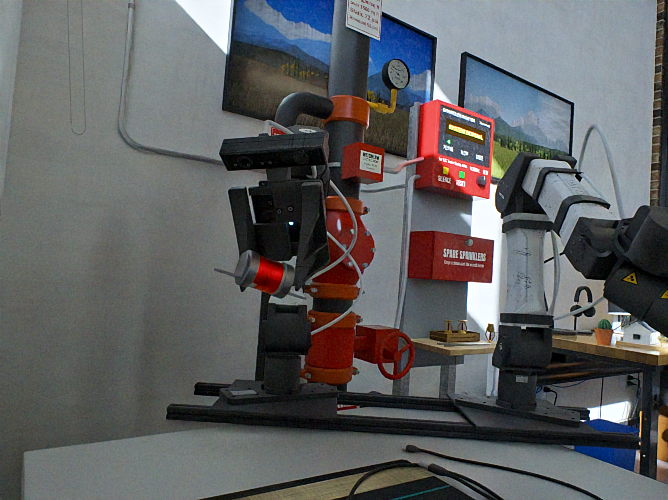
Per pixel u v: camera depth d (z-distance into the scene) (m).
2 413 1.312
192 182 1.611
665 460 2.828
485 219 2.479
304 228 0.531
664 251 0.487
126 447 0.612
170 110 1.570
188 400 1.602
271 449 0.639
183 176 1.593
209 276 1.643
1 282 1.311
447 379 1.702
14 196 1.328
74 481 0.510
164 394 1.557
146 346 1.526
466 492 0.549
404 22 2.113
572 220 0.631
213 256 1.652
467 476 0.594
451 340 1.543
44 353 1.368
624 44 3.335
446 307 1.669
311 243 0.556
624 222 0.555
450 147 1.560
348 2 1.295
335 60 1.330
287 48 1.795
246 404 0.748
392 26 2.092
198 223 1.622
